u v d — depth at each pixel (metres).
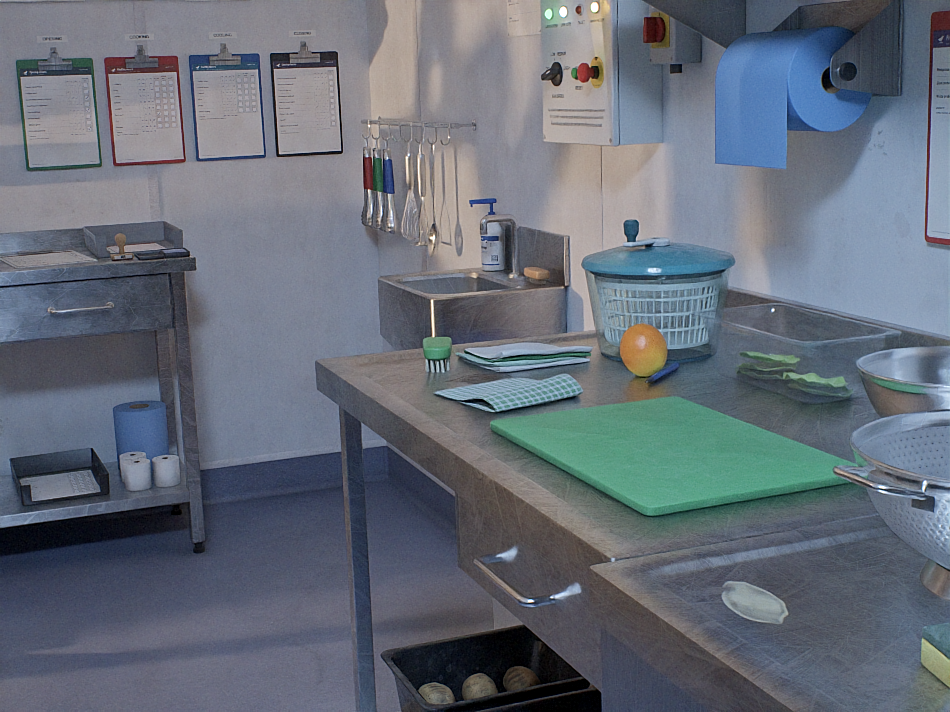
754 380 2.151
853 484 1.595
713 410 1.919
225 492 4.665
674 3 2.405
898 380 1.670
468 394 2.104
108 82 4.293
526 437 1.811
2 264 3.950
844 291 2.280
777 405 1.985
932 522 1.178
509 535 1.695
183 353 4.031
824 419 1.896
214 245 4.511
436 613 3.617
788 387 2.095
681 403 1.967
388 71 4.408
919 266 2.097
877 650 1.138
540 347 2.390
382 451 4.846
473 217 3.837
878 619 1.202
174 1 4.334
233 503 4.646
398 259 4.515
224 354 4.585
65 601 3.800
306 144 4.551
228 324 4.573
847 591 1.269
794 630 1.185
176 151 4.403
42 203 4.294
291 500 4.656
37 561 4.136
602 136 2.791
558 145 3.265
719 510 1.518
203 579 3.932
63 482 4.223
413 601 3.707
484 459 1.727
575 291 3.261
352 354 4.748
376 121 4.375
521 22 3.378
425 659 2.491
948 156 1.995
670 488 1.564
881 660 1.119
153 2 4.312
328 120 4.564
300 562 4.044
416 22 4.108
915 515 1.190
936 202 2.029
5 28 4.169
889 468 1.189
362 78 4.595
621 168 2.977
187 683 3.244
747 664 1.102
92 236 4.063
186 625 3.597
